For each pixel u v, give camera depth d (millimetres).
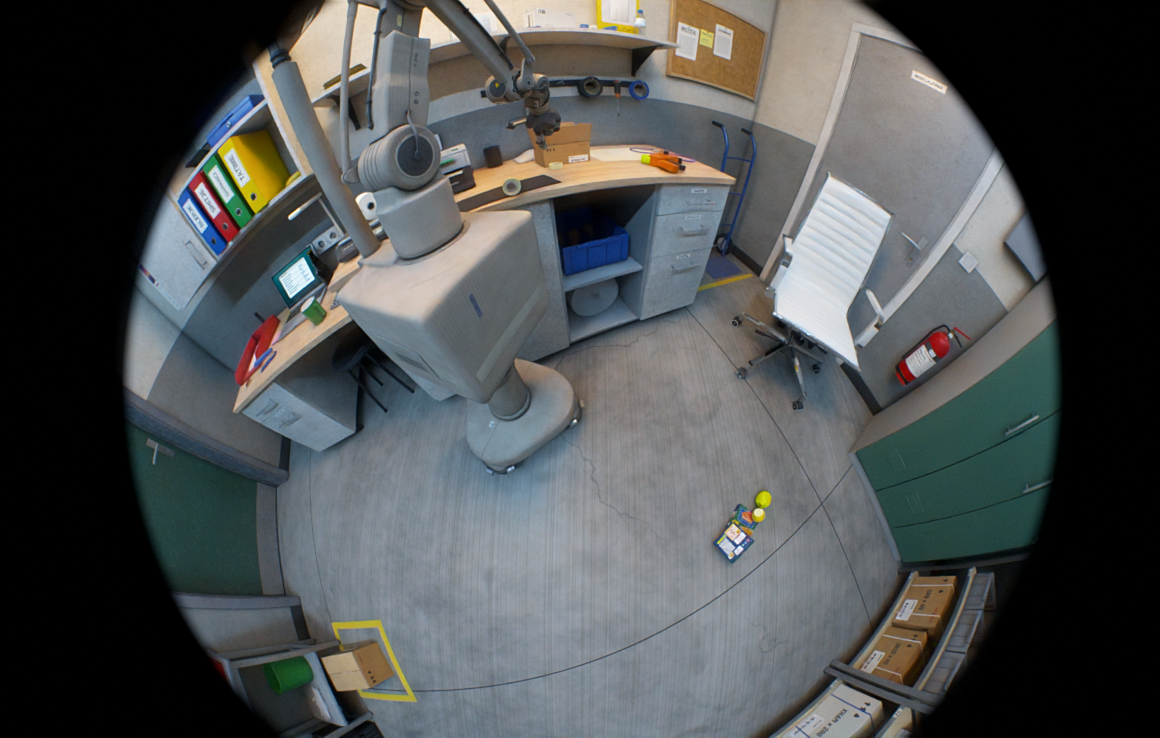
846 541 831
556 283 975
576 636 764
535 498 1066
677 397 1291
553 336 1231
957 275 365
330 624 593
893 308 830
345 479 1054
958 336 455
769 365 1381
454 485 1084
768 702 461
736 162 1315
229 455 530
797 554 857
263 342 592
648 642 739
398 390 1344
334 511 951
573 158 783
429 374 507
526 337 610
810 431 1162
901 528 658
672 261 1131
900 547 643
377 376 1401
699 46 524
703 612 788
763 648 644
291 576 667
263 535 648
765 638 671
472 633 742
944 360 573
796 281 1087
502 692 593
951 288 425
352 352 922
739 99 847
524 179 696
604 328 1389
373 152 199
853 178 691
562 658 707
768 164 1154
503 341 517
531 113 459
